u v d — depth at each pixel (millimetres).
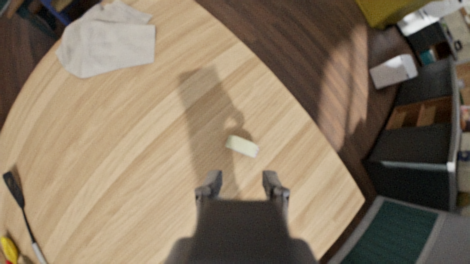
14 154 190
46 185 216
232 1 1217
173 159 276
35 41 801
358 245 1183
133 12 260
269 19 1271
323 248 324
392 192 1188
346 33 1453
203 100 289
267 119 309
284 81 1259
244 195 295
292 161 315
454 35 942
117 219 250
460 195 491
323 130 1306
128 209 255
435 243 545
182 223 273
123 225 251
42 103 219
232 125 297
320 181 325
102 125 253
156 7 277
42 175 214
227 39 302
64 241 215
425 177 742
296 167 316
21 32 702
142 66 270
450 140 568
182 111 282
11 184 179
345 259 1170
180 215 273
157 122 273
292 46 1294
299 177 316
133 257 249
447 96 736
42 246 193
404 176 949
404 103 1273
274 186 116
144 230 259
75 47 237
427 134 808
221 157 291
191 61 288
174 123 279
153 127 272
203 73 291
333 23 1424
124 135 261
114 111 258
